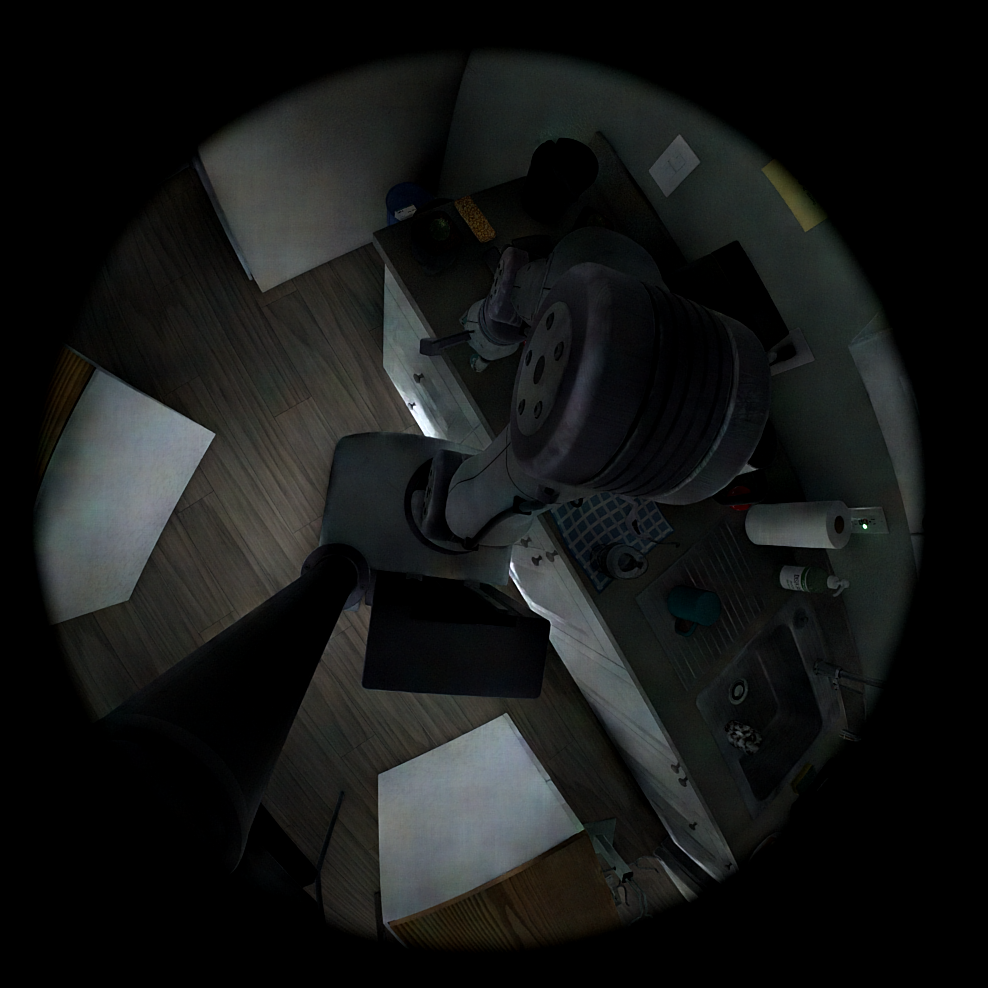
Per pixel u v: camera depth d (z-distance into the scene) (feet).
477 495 0.997
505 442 0.826
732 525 3.270
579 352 0.418
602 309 0.400
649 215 2.910
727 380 0.431
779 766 3.530
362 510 1.721
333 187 4.223
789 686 3.789
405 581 1.713
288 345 5.299
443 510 1.303
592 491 0.642
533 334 0.592
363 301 5.577
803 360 2.554
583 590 2.983
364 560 1.690
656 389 0.415
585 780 6.039
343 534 1.697
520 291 0.963
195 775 0.259
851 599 3.135
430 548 1.779
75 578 3.311
